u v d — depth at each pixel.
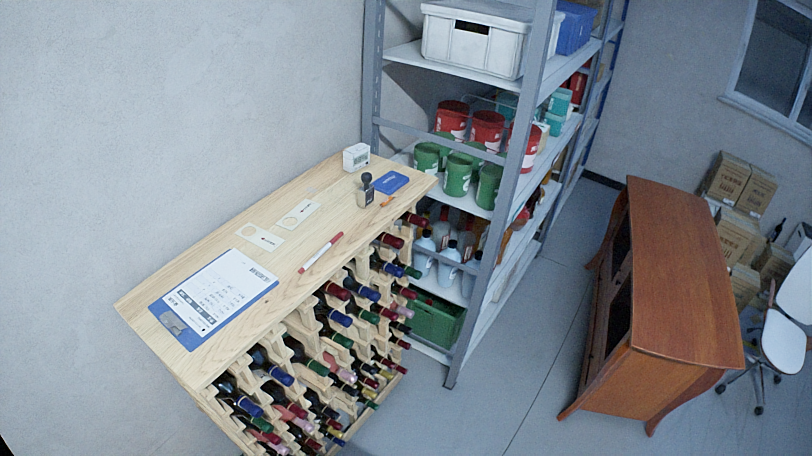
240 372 0.833
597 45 1.655
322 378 1.197
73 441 0.651
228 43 0.760
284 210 1.015
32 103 0.436
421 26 1.362
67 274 0.605
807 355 1.913
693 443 1.565
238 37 0.774
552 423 1.754
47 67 0.435
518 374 1.991
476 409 1.823
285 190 1.082
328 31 1.001
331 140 1.226
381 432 1.699
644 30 2.587
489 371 2.004
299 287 0.824
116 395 0.786
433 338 1.878
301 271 0.848
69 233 0.590
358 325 1.308
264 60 0.870
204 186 0.875
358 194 1.021
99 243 0.664
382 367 1.661
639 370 1.447
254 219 0.980
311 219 0.995
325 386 1.228
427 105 1.657
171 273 0.812
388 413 1.784
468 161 1.299
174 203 0.814
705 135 2.741
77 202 0.590
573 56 1.369
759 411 1.599
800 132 2.212
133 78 0.604
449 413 1.801
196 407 1.099
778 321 1.659
